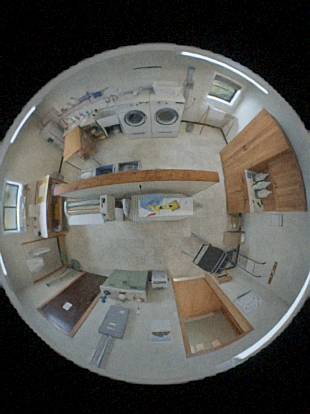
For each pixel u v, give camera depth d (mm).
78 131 1397
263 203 1459
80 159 2381
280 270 763
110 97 1201
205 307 2382
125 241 2381
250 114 918
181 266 2381
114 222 2381
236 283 1593
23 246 833
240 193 1751
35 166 1240
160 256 2381
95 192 1477
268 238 1296
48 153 1602
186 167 2381
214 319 1972
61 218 2123
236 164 1750
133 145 2381
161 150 2381
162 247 2381
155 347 518
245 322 511
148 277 2217
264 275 1162
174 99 1101
